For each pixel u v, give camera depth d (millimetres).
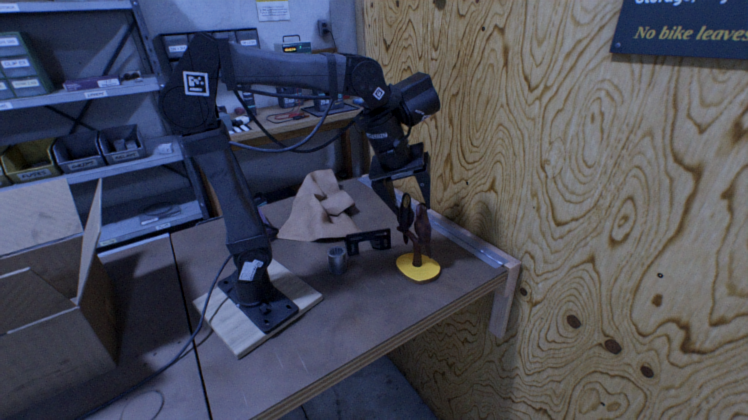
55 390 520
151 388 525
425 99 555
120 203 2150
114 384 534
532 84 608
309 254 805
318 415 1404
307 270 754
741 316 460
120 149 1865
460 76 740
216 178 504
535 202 677
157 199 2164
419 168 596
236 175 525
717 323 485
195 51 419
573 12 519
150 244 873
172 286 728
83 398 516
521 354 842
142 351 586
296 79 478
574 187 601
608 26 487
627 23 460
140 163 1724
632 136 503
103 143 1728
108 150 1798
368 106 529
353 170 3019
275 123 1985
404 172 600
